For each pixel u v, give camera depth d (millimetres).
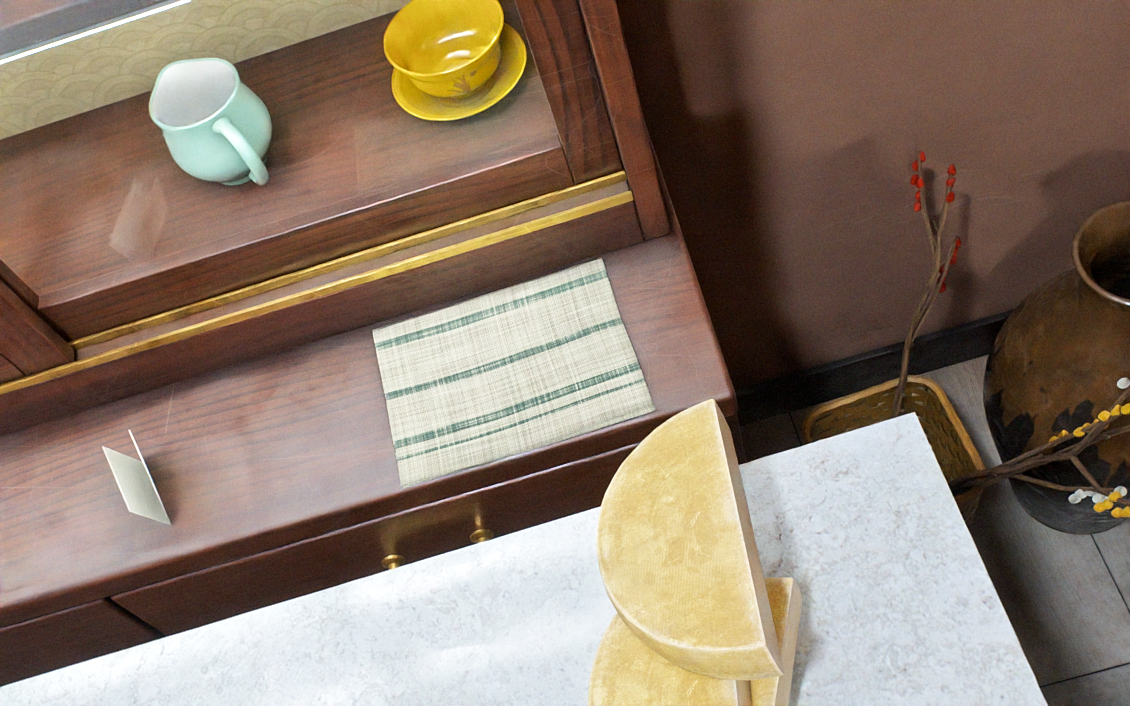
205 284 852
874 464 632
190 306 862
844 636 588
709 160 1232
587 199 842
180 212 911
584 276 863
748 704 516
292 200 890
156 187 932
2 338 827
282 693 640
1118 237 1168
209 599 880
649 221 853
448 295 877
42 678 678
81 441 892
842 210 1344
